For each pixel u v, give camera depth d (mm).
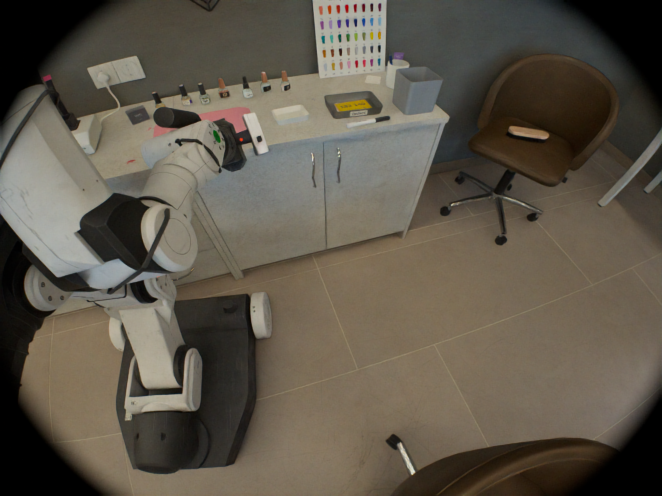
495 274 1463
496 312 1343
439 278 1447
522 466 352
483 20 1128
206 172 447
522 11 1121
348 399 1125
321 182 1058
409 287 1416
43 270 256
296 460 997
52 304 417
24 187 196
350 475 970
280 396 1128
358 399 1125
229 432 906
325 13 952
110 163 808
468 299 1382
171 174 401
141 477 930
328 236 1355
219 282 1419
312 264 1485
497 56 1299
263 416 1083
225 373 1017
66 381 1116
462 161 1873
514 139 1285
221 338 1091
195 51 947
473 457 433
